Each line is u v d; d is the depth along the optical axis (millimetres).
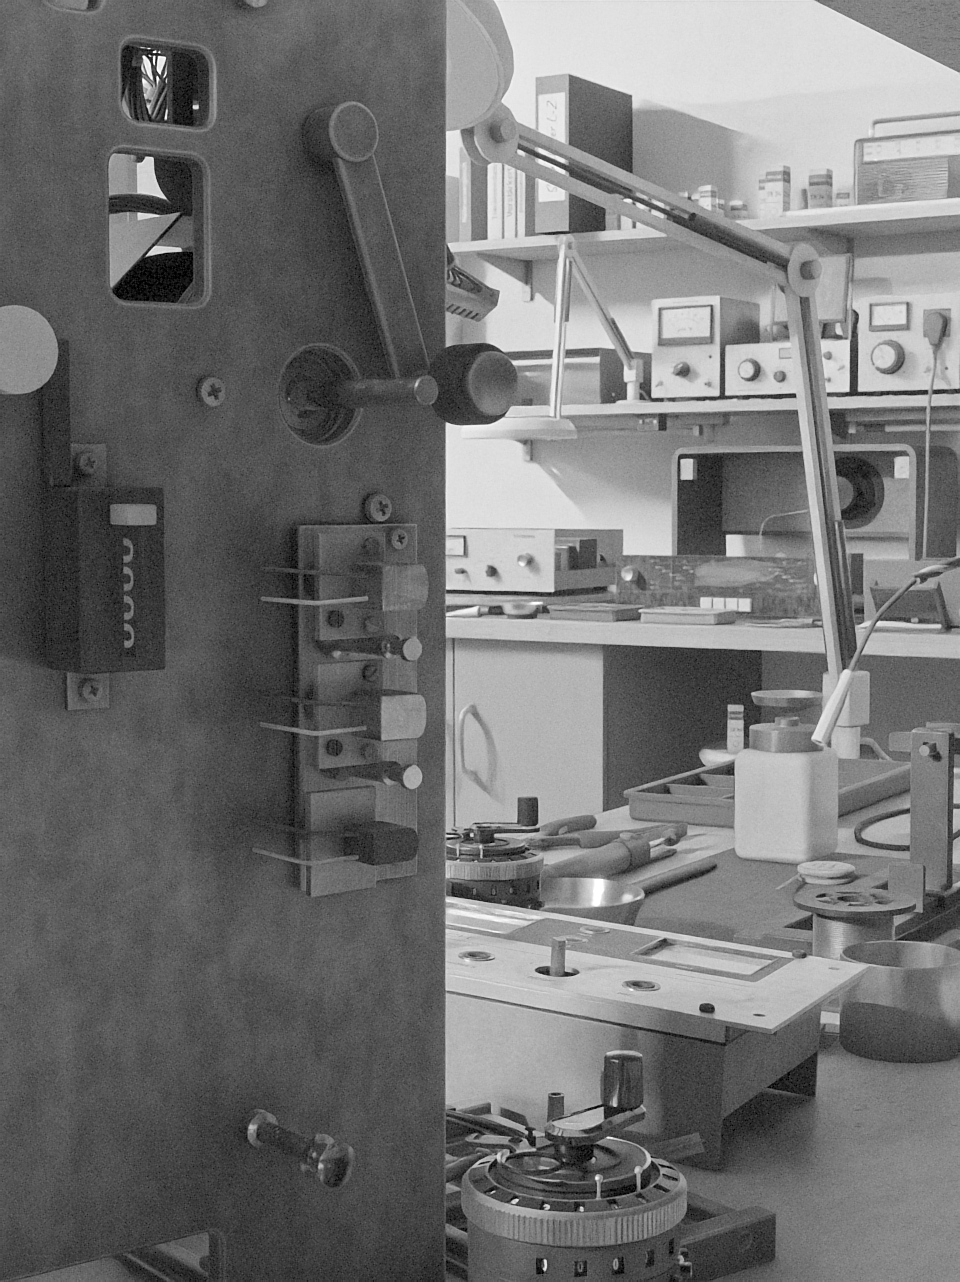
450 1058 819
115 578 517
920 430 4129
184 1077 564
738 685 4378
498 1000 807
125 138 534
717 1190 748
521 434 3820
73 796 538
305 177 568
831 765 1387
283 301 566
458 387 552
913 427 4131
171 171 611
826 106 4327
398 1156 610
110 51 530
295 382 581
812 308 1728
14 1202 535
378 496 586
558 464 4719
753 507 4412
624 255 4596
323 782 580
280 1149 564
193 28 544
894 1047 911
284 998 582
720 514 4443
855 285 4319
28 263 520
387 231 571
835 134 4320
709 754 3875
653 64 4528
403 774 550
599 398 4303
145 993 555
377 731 544
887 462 4249
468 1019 814
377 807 592
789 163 4378
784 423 4423
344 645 569
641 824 1556
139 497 520
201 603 557
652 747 4050
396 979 605
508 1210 498
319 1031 590
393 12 582
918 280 4248
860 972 840
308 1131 590
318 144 561
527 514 4771
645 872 1363
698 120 4481
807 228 4134
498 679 3992
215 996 568
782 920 1139
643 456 4605
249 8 552
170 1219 564
